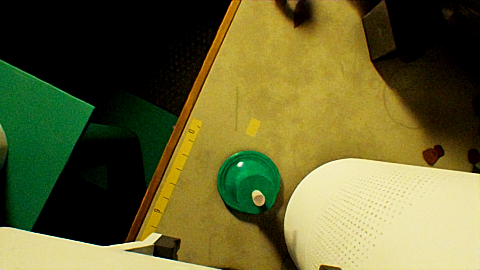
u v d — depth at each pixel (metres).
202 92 0.480
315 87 0.491
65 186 1.338
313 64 0.490
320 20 0.491
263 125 0.486
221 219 0.482
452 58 0.505
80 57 1.341
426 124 0.502
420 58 0.501
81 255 0.092
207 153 0.481
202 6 1.373
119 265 0.090
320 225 0.319
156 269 0.092
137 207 1.358
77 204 1.342
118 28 1.351
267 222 0.487
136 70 1.356
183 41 1.368
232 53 0.483
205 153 0.480
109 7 1.348
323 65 0.491
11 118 0.528
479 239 0.152
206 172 0.481
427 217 0.194
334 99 0.493
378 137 0.497
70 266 0.084
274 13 0.486
